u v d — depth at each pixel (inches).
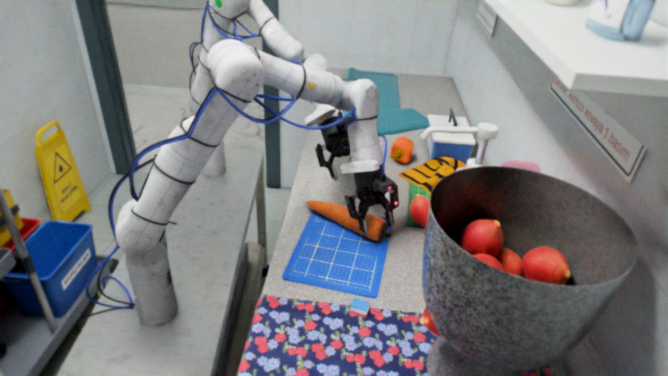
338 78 40.06
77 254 74.40
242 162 72.50
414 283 41.51
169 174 36.32
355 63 98.77
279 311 37.96
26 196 89.44
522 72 50.75
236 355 65.31
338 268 42.48
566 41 23.23
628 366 27.87
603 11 23.70
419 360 34.66
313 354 34.64
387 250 45.13
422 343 35.98
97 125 111.75
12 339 69.12
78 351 42.40
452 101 78.54
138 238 38.54
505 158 53.87
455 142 57.71
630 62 20.69
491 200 32.49
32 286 64.74
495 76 60.81
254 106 159.80
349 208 43.98
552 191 30.66
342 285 40.69
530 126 47.01
